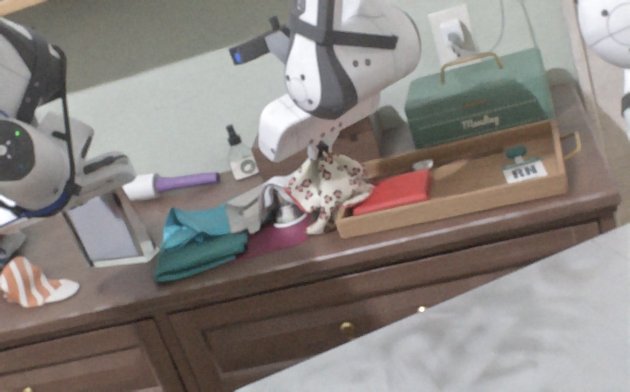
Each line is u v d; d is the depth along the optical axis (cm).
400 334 103.0
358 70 101.0
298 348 130.9
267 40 125.1
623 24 70.6
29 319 135.2
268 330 130.4
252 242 133.9
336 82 99.3
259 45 124.9
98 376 138.3
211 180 163.7
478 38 156.0
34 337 136.0
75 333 136.4
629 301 94.3
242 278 124.9
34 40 102.1
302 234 130.6
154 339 133.6
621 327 90.7
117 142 174.8
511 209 116.2
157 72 167.4
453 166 134.3
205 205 156.4
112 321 132.6
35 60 101.5
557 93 150.3
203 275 129.0
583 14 73.5
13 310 140.6
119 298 131.3
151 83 168.5
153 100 169.9
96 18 164.6
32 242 169.2
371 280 123.9
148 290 130.5
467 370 92.5
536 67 138.8
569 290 100.0
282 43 124.7
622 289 96.8
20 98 102.3
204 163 174.1
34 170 97.3
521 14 153.2
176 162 174.8
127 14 163.4
